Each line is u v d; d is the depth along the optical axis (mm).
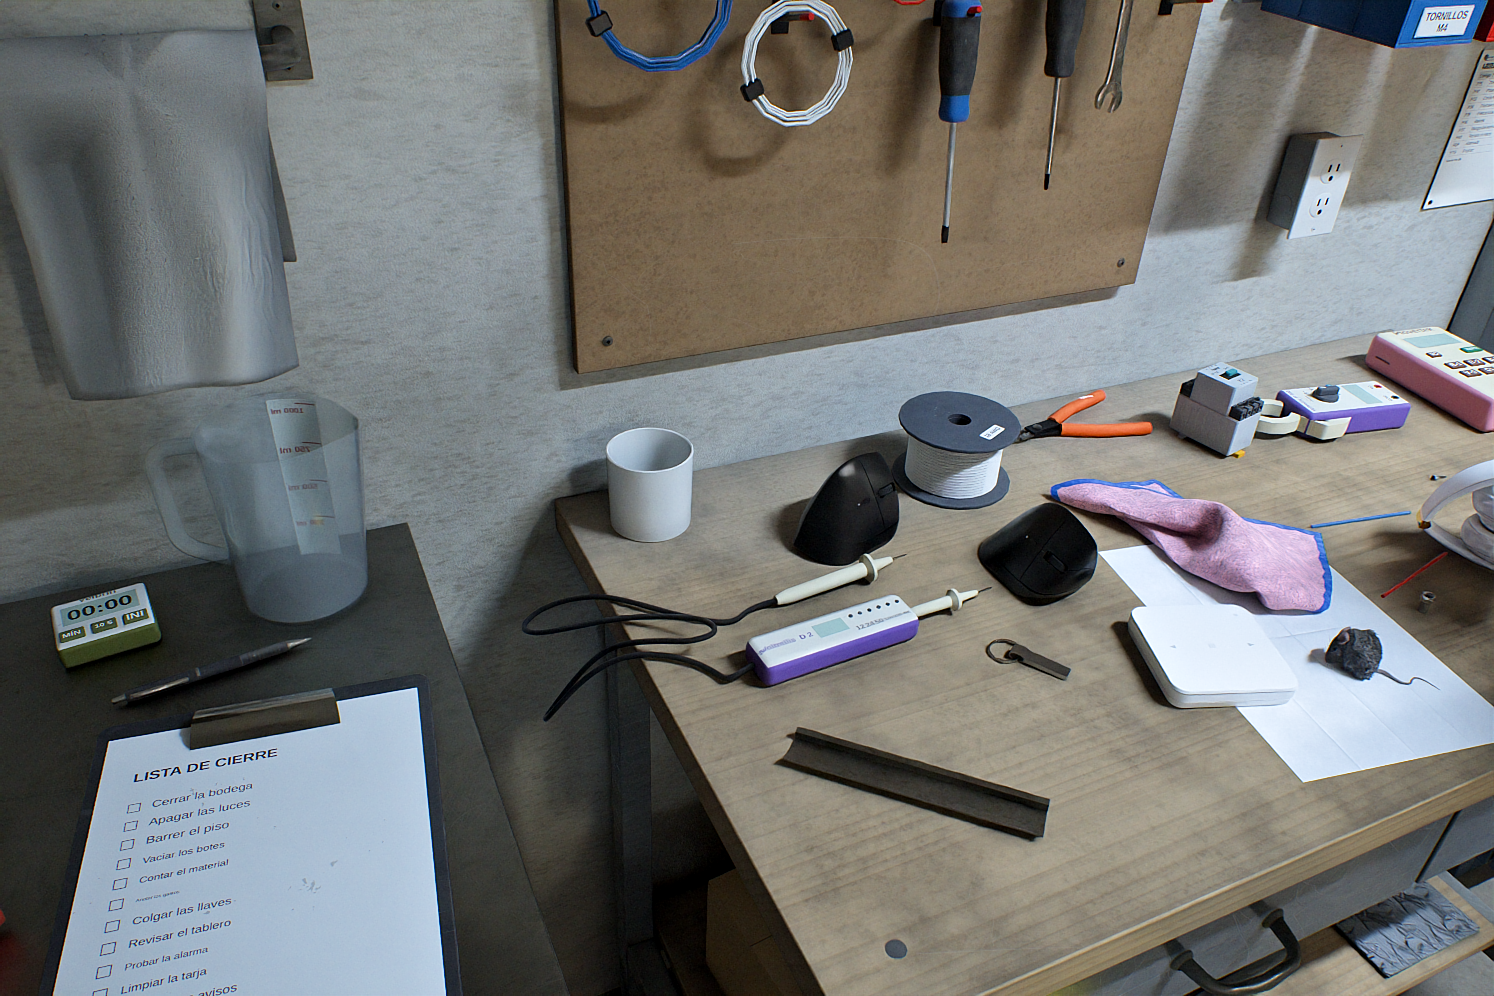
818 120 987
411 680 843
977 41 961
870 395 1206
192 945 648
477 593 1124
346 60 820
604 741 1314
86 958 639
